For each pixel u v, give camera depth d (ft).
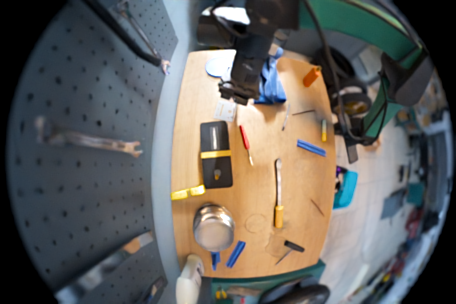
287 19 0.251
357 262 3.524
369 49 4.820
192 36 1.219
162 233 0.894
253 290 1.735
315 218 1.096
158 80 0.705
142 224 0.584
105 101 0.324
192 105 1.177
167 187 1.086
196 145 1.150
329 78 3.360
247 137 1.154
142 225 0.582
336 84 0.342
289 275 1.877
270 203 1.113
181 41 0.970
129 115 0.498
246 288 1.771
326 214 1.097
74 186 0.197
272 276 1.958
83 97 0.208
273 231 1.092
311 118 1.169
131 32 0.299
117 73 0.342
